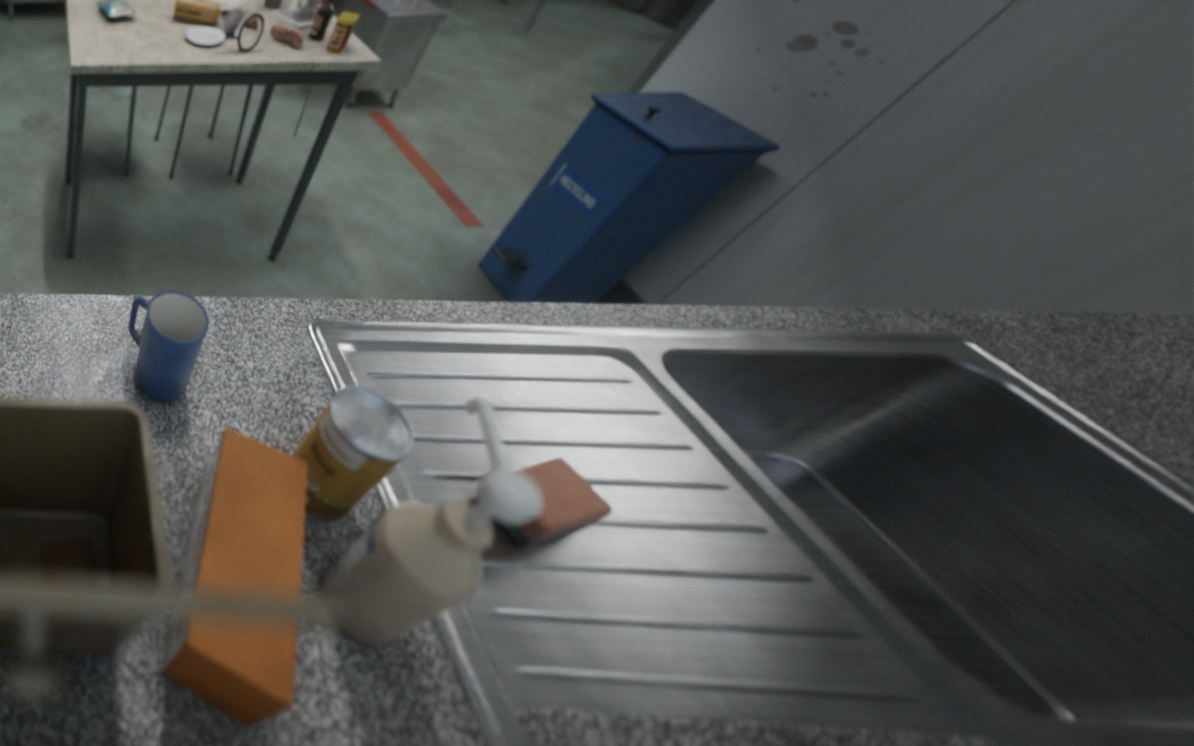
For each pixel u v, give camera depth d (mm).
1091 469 516
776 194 1473
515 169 2568
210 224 2368
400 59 2830
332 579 435
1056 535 532
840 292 1352
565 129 2799
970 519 580
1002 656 555
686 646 421
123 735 393
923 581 605
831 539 639
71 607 144
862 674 404
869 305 1304
